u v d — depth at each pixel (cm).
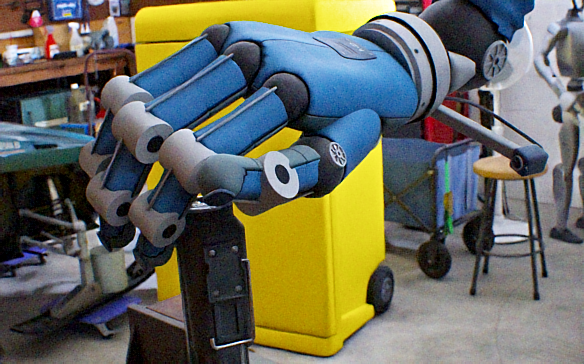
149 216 46.2
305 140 50.2
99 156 50.5
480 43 64.3
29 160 330.2
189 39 298.2
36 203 349.8
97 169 50.2
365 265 324.9
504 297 342.8
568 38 388.7
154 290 379.8
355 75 52.9
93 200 48.6
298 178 47.4
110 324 341.3
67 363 304.2
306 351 301.1
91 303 336.7
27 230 348.7
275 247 298.1
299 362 296.5
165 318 92.2
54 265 424.4
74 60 623.7
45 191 351.8
